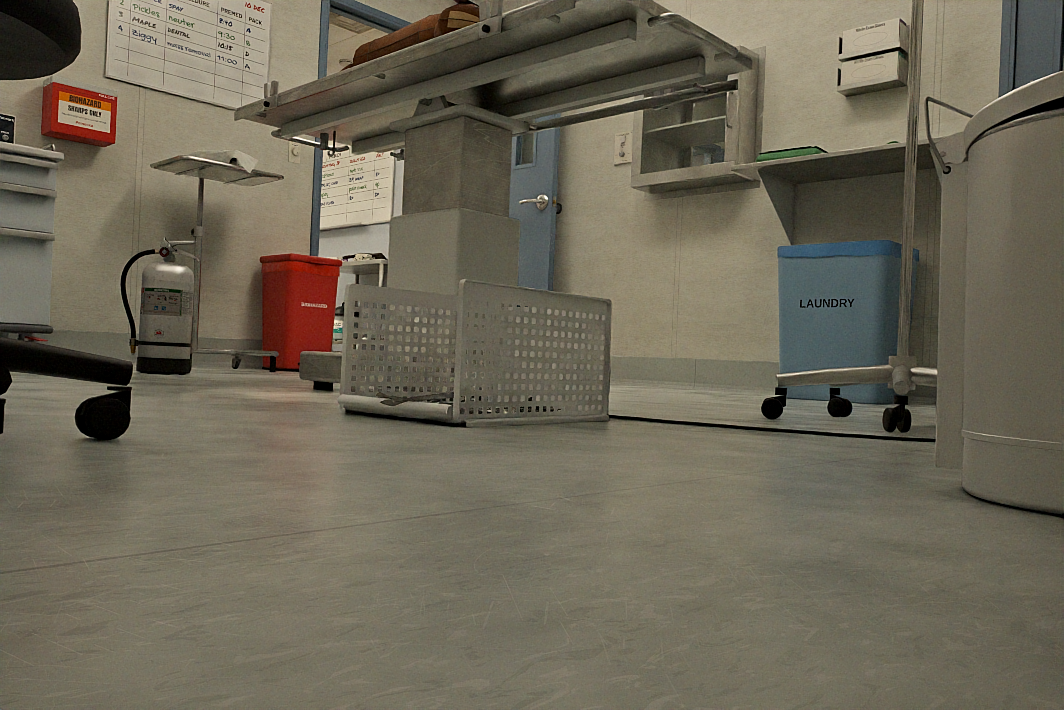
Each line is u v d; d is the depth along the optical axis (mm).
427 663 323
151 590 402
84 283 3802
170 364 3074
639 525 617
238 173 3895
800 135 3863
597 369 1693
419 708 282
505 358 1484
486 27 1807
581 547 536
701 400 2888
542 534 570
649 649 350
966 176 876
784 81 3926
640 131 4273
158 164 3809
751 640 368
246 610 378
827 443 1389
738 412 2224
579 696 298
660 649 351
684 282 4266
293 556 480
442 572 459
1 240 3109
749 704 298
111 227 3878
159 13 3993
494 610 395
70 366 969
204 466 817
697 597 432
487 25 1811
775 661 343
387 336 1656
